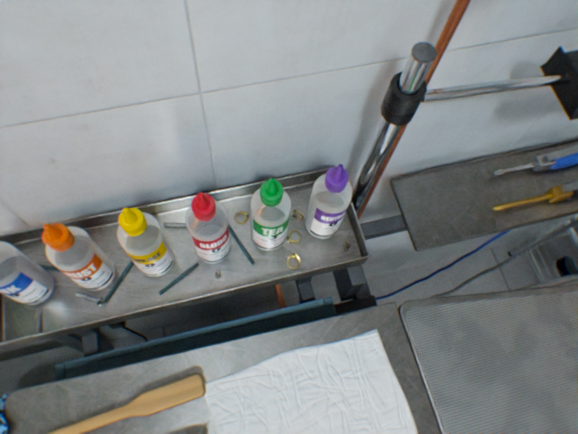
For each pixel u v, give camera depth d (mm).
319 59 579
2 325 686
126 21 458
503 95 776
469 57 656
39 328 681
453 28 524
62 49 468
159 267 691
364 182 737
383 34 568
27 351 1474
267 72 577
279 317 850
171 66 527
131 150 651
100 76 513
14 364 1391
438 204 878
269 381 721
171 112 599
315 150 783
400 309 779
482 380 740
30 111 535
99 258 650
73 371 795
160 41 491
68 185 690
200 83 564
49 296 707
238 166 766
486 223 868
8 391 1362
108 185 718
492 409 725
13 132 559
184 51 511
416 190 886
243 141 702
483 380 740
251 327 840
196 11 468
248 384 717
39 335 656
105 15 446
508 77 730
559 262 1671
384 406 717
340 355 741
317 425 701
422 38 593
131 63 508
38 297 681
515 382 742
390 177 964
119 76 520
